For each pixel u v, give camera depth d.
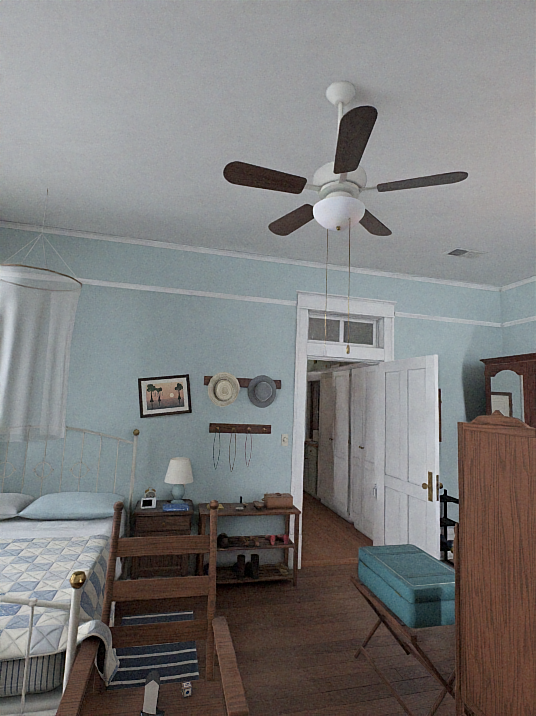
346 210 1.673
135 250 3.688
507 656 1.544
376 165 2.403
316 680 2.196
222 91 1.873
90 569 2.041
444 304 4.464
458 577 1.843
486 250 3.607
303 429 3.862
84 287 3.538
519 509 1.546
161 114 2.044
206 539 1.751
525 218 2.975
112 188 2.802
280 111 1.988
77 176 2.663
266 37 1.582
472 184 2.558
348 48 1.615
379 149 2.251
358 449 4.927
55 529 2.578
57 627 1.499
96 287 3.563
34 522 2.754
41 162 2.514
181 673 2.193
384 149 2.249
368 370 4.809
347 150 1.462
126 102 1.968
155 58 1.702
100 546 2.354
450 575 2.073
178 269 3.767
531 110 1.901
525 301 4.332
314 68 1.721
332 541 4.460
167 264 3.747
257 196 2.832
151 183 2.716
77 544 2.369
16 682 1.414
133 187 2.777
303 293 4.022
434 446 3.255
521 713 1.463
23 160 2.499
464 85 1.774
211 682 1.559
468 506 1.811
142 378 3.546
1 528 2.595
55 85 1.874
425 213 2.971
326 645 2.523
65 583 1.874
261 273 3.968
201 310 3.774
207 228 3.401
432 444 3.280
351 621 2.817
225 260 3.892
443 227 3.188
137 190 2.816
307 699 2.050
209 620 1.641
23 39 1.630
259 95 1.889
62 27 1.570
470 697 1.708
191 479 3.357
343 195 1.710
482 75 1.715
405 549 2.430
